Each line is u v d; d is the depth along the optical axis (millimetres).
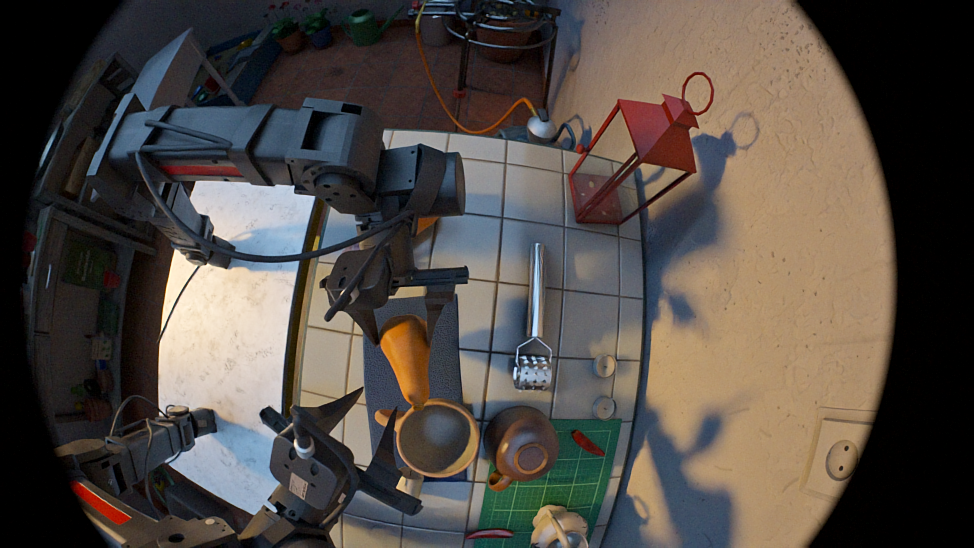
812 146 123
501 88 1396
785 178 172
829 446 76
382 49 1463
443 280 308
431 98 1373
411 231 268
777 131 169
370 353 420
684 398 326
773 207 196
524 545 360
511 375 420
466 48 742
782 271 185
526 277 447
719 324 284
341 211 236
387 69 1422
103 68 417
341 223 459
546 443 327
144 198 164
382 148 246
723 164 276
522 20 1155
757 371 205
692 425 293
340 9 1317
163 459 231
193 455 406
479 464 393
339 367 417
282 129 169
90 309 859
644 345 461
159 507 839
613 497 378
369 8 1338
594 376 420
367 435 399
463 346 427
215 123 147
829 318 117
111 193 124
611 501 377
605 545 376
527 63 1447
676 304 385
